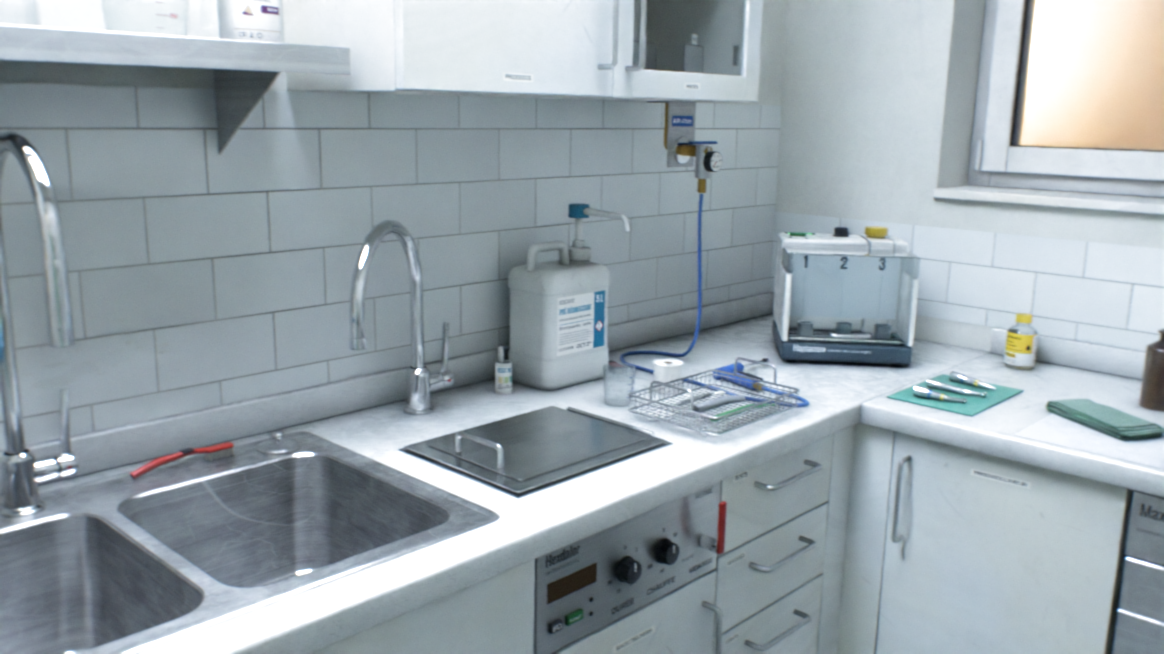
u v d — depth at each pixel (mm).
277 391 1692
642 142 2267
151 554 1214
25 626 1302
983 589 1815
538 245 1935
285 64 1371
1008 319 2310
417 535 1277
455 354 1965
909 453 1879
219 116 1531
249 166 1591
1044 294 2246
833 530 1958
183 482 1441
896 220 2470
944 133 2370
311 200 1681
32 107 1352
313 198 1683
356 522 1526
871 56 2455
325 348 1747
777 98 2634
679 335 2462
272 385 1684
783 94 2640
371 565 1192
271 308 1659
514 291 1967
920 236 2429
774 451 1705
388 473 1491
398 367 1869
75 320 1437
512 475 1470
